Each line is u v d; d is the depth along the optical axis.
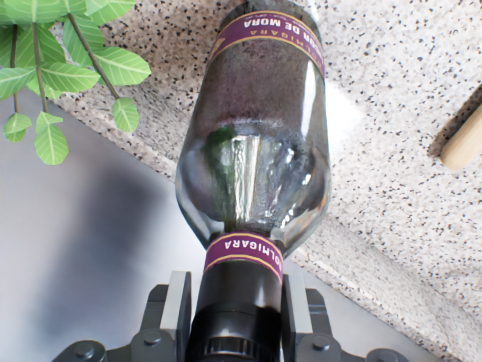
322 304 0.199
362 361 0.172
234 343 0.192
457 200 0.492
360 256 0.499
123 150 0.406
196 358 0.192
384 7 0.405
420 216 0.505
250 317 0.202
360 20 0.412
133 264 0.343
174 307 0.188
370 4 0.405
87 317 0.299
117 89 0.427
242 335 0.195
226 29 0.381
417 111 0.448
